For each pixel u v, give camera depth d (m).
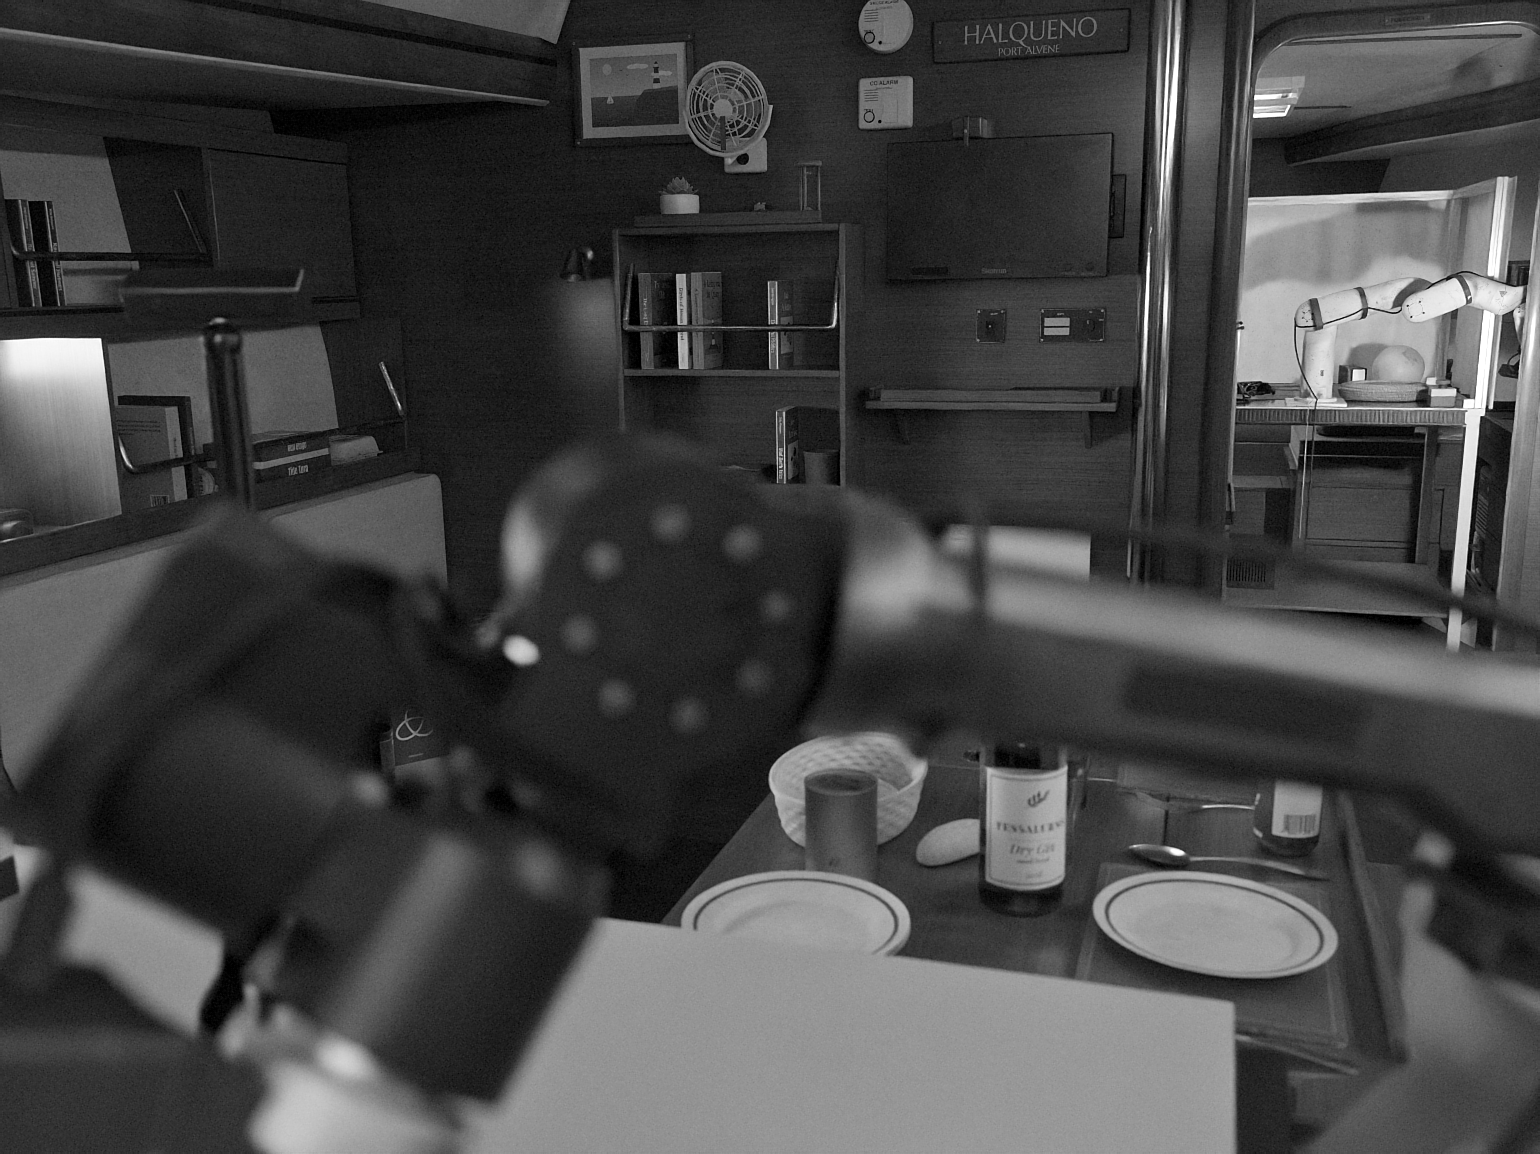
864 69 2.941
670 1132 0.820
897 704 0.301
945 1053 0.897
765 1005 0.958
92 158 2.882
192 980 1.008
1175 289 2.783
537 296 3.253
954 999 0.962
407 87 2.659
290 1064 0.277
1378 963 1.242
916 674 0.300
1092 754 0.320
